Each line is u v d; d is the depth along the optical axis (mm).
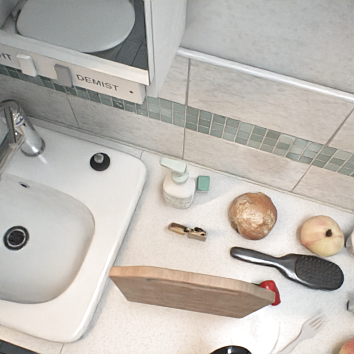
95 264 800
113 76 478
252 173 875
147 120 812
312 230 796
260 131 720
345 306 805
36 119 953
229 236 854
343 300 809
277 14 497
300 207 884
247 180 901
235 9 510
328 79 568
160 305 779
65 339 746
